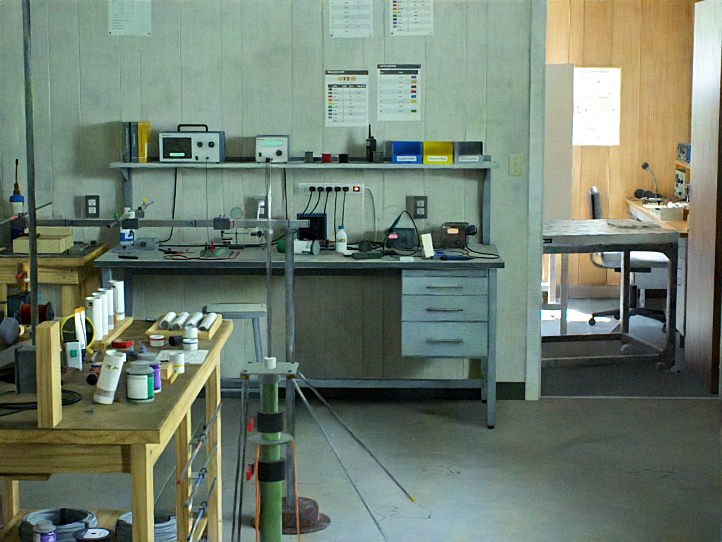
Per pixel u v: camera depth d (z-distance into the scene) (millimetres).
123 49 7799
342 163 7615
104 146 7867
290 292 5716
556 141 9545
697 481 6432
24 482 6413
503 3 7717
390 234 7505
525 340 7939
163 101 7828
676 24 11147
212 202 7890
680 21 11143
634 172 11296
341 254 7456
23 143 7876
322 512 5988
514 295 7910
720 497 6196
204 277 7942
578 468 6637
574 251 8408
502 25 7731
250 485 6369
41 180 7899
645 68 11194
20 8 7787
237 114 7827
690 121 11236
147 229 7917
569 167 9563
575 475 6525
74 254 7435
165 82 7815
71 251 7552
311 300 7942
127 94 7829
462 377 7976
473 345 7268
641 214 10689
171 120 7840
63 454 3740
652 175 11295
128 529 4883
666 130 11249
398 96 7788
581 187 11321
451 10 7728
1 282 7383
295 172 7857
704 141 8348
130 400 3952
